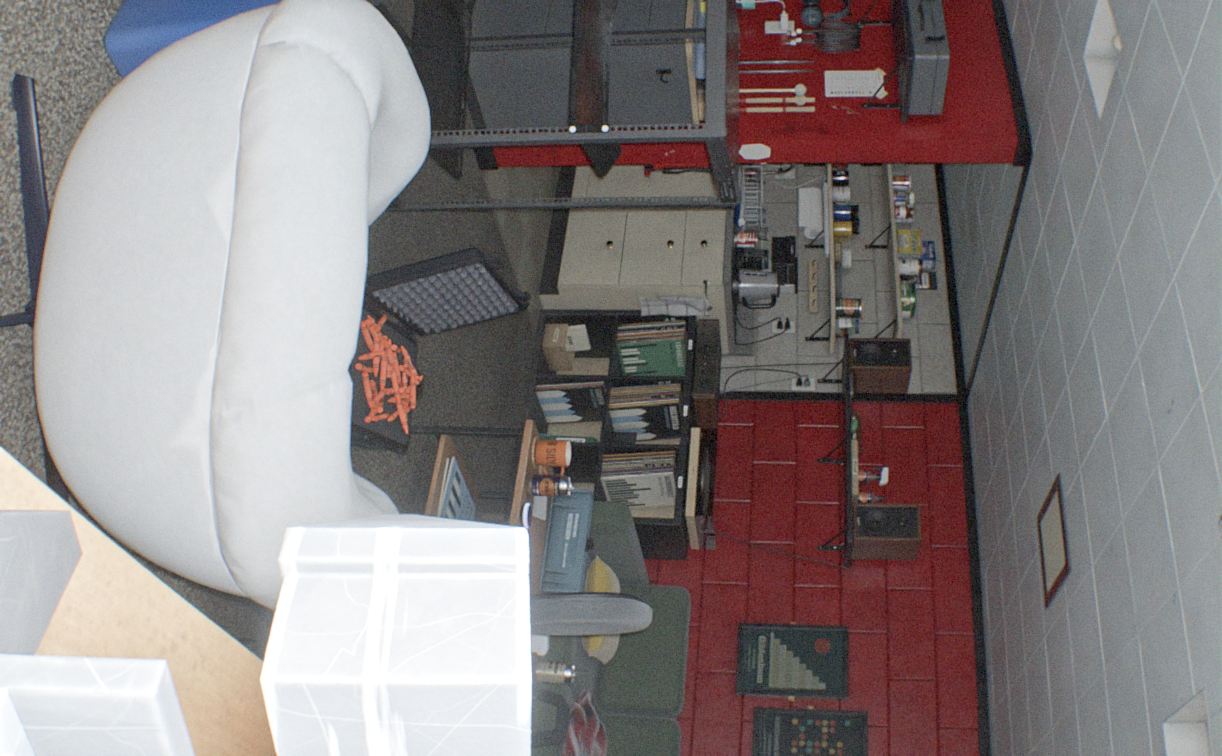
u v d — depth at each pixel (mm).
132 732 88
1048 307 3406
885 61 3944
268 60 1172
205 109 1178
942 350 5192
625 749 4006
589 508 3447
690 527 4483
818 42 3990
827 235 5375
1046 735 3236
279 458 1113
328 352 1142
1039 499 3485
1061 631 3124
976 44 3942
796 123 3815
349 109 1196
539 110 3856
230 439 1103
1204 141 2037
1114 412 2668
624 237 5101
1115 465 2648
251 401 1101
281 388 1108
